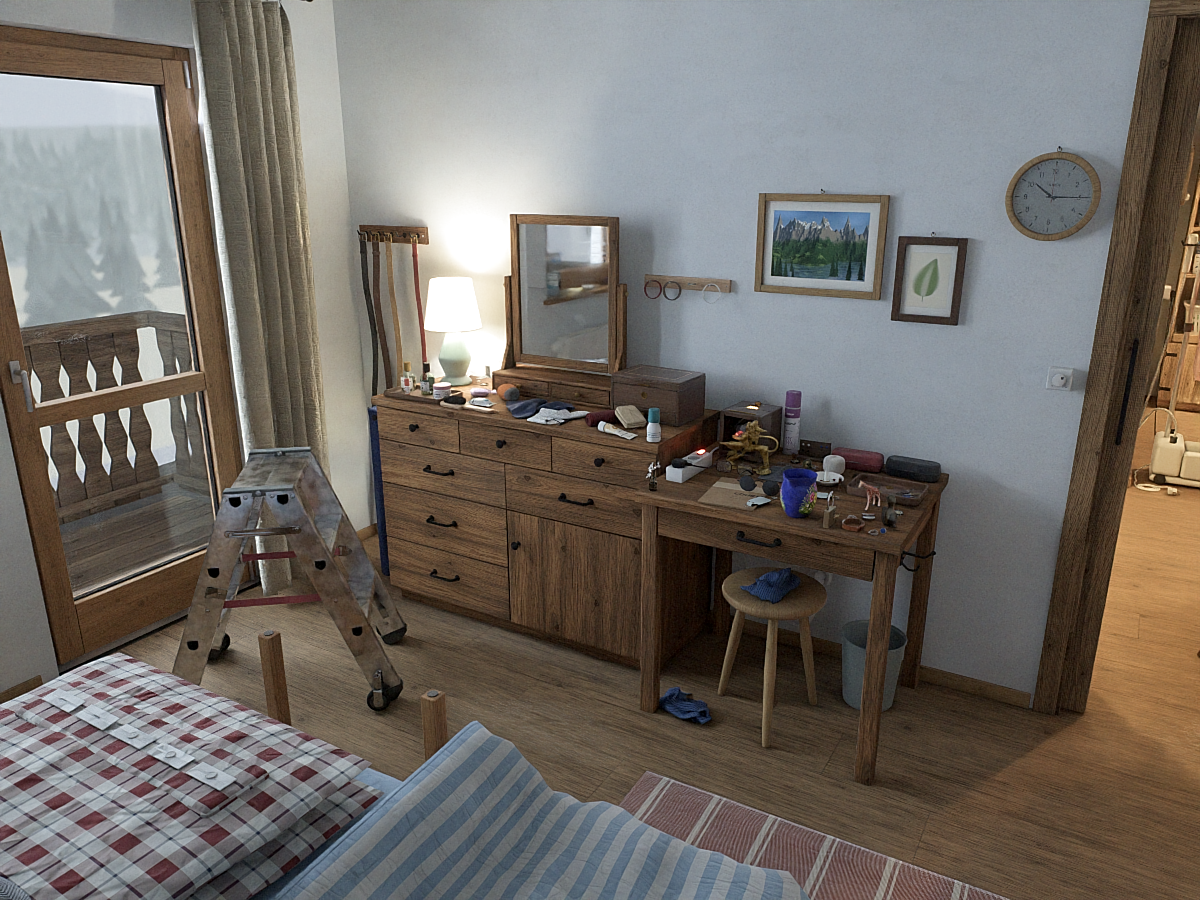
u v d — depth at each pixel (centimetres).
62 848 136.3
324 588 279.1
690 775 259.9
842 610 317.8
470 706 293.2
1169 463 494.6
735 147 294.0
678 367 325.9
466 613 351.1
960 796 251.3
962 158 260.6
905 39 260.1
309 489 308.7
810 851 229.8
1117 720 286.0
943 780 257.9
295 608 358.6
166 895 130.7
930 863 227.0
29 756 157.4
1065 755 268.9
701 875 124.4
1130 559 404.1
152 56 312.5
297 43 351.4
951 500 288.1
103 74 296.8
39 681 300.7
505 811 133.2
